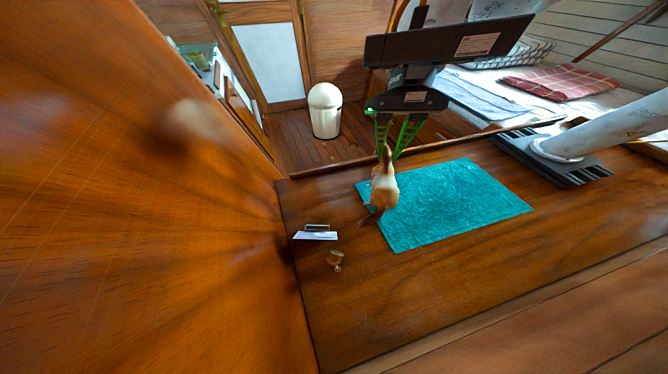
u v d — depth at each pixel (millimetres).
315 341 231
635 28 919
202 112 185
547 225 331
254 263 165
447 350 205
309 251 303
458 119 900
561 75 1054
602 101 913
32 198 51
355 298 260
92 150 71
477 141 488
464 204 356
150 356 63
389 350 225
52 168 58
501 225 331
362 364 219
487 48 115
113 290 61
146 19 151
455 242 311
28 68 62
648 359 143
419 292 264
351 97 2107
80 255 56
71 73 75
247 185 229
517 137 463
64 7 84
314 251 303
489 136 494
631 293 213
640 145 446
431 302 257
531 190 382
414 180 396
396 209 350
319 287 269
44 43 70
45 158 57
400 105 206
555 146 383
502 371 165
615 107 875
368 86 1955
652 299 197
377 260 293
